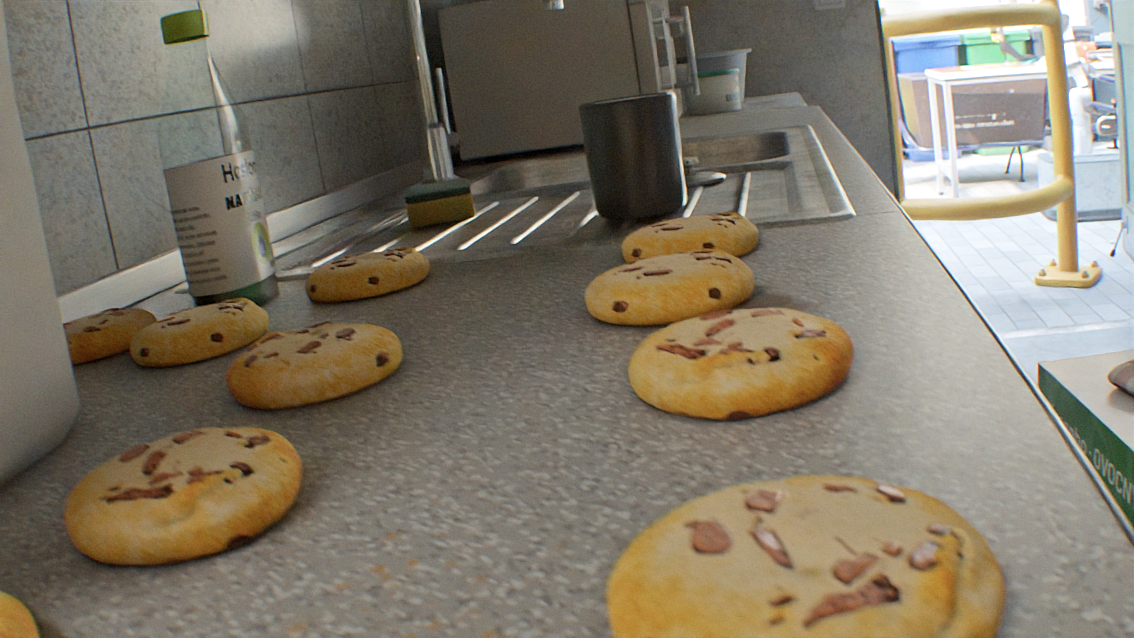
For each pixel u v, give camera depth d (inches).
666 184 30.09
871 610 6.51
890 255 20.07
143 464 11.69
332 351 16.30
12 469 14.10
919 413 11.63
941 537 7.21
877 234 22.34
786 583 6.98
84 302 26.74
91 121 28.18
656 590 7.39
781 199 30.36
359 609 9.11
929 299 16.41
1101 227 158.66
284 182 40.30
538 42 55.78
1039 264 141.08
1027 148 260.37
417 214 35.85
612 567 9.25
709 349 13.09
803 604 6.69
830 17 94.68
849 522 7.63
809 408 12.45
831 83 96.59
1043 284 129.24
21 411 14.34
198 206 23.06
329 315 22.76
